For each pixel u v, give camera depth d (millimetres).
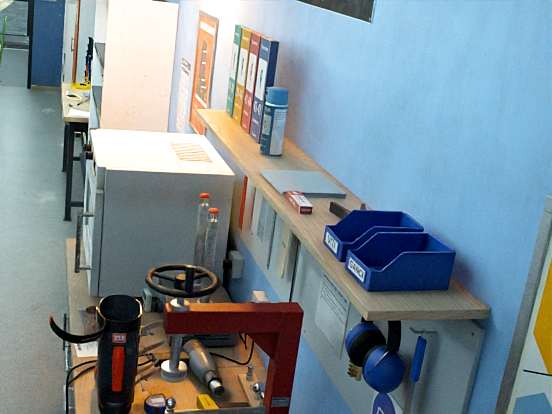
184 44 4431
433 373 1499
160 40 4694
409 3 1688
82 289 3034
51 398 3827
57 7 11375
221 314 1932
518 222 1273
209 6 3787
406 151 1678
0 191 6812
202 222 2801
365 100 1903
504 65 1328
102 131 3360
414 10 1663
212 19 3642
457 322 1421
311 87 2291
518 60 1288
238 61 2628
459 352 1410
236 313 1943
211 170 2965
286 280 2408
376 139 1832
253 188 2820
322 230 1632
